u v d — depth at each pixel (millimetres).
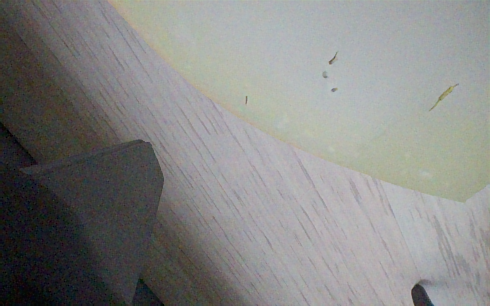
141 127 265
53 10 230
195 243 323
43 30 239
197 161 271
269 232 296
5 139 309
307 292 326
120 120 266
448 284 284
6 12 238
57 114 276
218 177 275
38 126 287
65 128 282
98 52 239
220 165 269
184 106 248
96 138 281
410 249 273
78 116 273
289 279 322
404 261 281
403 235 267
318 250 295
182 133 260
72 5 225
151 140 270
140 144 140
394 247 276
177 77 237
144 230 141
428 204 248
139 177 139
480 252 261
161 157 277
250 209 286
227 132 252
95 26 230
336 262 298
